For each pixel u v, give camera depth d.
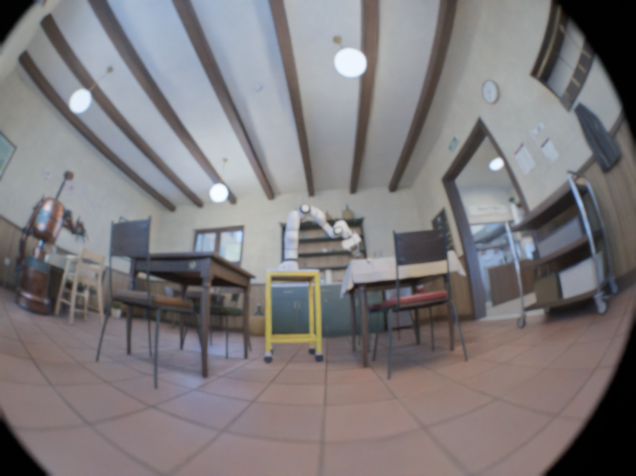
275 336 1.849
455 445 0.223
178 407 0.533
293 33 1.673
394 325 3.136
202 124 2.879
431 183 3.520
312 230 4.463
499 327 1.288
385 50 1.780
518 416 0.177
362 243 4.194
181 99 2.375
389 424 0.444
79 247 2.648
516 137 1.259
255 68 2.098
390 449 0.308
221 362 1.377
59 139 1.959
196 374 0.993
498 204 3.977
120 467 0.121
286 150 3.575
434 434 0.311
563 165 0.712
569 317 0.499
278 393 0.827
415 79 2.088
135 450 0.208
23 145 1.156
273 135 3.231
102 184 3.245
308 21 1.526
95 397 0.355
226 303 4.137
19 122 0.907
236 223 4.799
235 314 1.866
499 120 1.444
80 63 1.169
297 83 2.200
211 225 4.881
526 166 1.217
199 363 1.255
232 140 3.278
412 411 0.489
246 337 1.631
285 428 0.491
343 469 0.262
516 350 0.617
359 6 1.290
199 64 1.924
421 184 3.965
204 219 4.977
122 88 1.903
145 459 0.192
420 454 0.247
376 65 2.003
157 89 2.061
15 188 1.155
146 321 3.711
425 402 0.527
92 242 2.987
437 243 1.063
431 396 0.561
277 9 1.294
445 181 3.011
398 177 3.991
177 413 0.485
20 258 0.918
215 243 4.791
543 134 0.865
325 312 3.363
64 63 0.944
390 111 2.682
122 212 3.872
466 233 2.641
